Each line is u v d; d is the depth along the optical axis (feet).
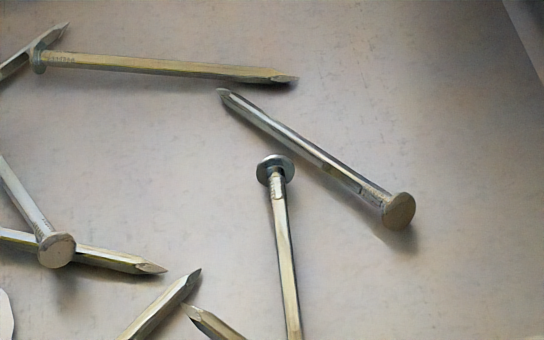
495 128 1.226
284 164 1.197
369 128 1.252
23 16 1.477
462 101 1.260
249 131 1.275
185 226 1.193
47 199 1.248
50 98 1.360
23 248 1.190
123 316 1.125
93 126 1.317
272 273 1.135
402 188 1.187
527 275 1.090
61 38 1.435
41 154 1.297
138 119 1.314
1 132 1.332
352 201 1.184
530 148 1.199
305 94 1.303
